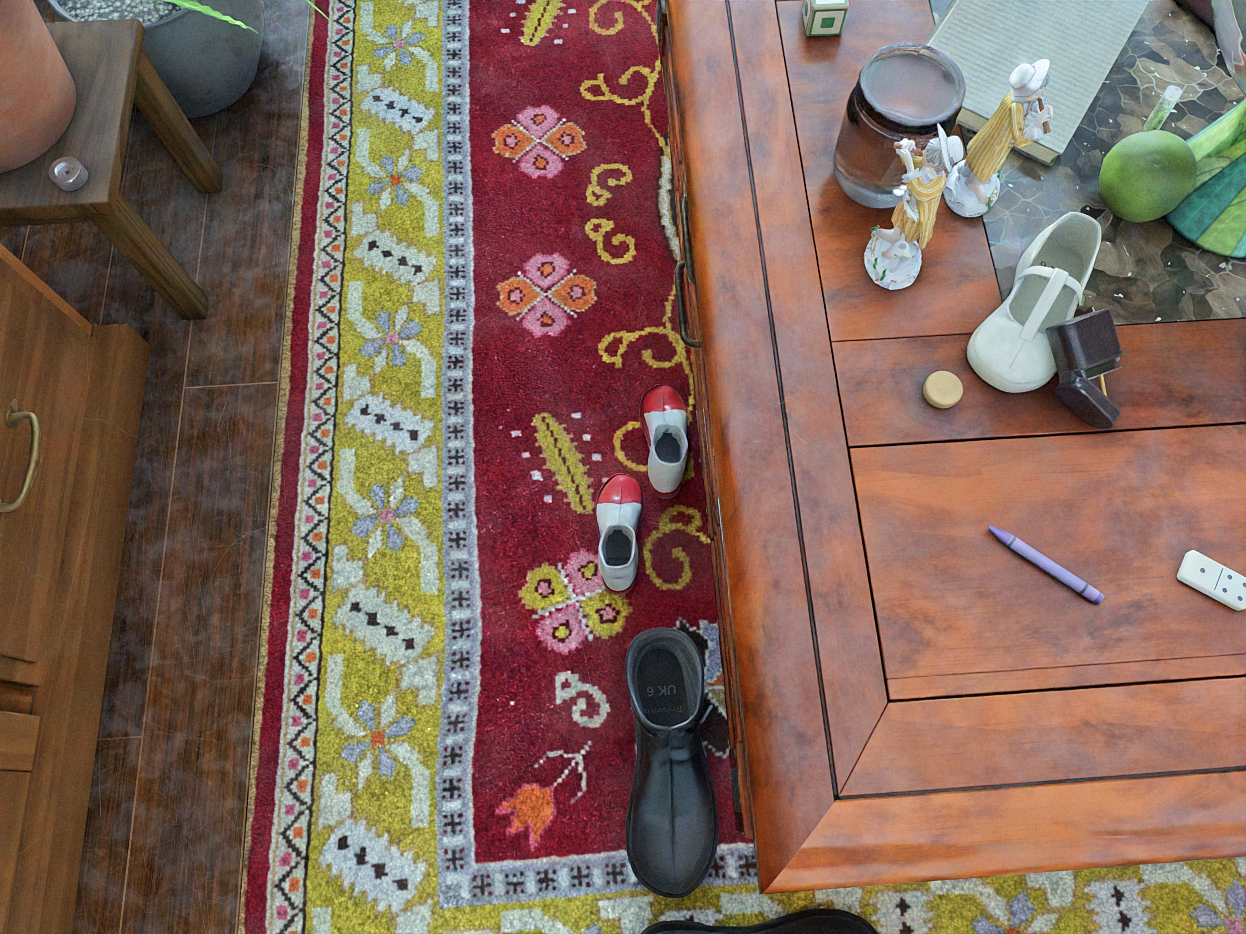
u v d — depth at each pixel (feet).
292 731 3.482
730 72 2.702
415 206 4.337
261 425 3.963
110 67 3.499
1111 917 3.261
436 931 3.240
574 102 4.561
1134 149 2.344
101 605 3.583
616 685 3.547
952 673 2.081
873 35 2.755
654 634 3.130
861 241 2.493
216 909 3.287
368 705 3.517
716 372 2.373
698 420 3.568
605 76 4.621
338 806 3.387
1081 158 2.597
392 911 3.262
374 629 3.622
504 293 4.169
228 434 3.948
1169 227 2.514
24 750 3.057
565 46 4.691
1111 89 2.686
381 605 3.656
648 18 4.760
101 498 3.630
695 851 3.189
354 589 3.679
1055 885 3.298
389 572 3.704
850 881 1.951
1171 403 2.323
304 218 4.311
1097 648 2.101
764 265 2.477
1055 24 2.688
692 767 3.187
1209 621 2.124
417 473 3.857
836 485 2.242
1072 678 2.077
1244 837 1.969
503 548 3.741
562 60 4.658
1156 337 2.391
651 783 3.192
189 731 3.507
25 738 3.066
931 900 3.280
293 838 3.347
